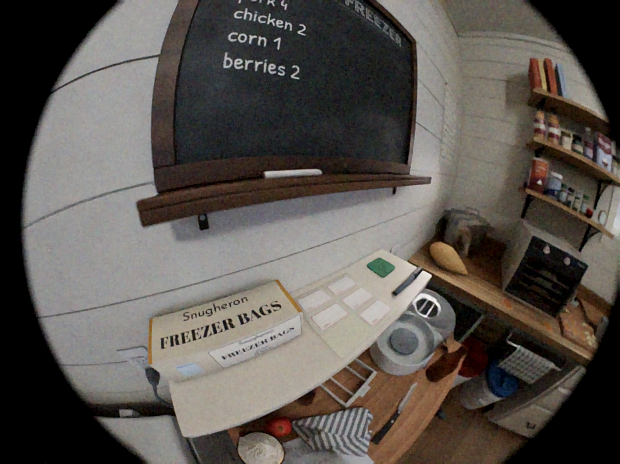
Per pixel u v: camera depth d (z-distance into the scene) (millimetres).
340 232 342
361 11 157
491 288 494
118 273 109
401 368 336
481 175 770
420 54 311
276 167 196
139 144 99
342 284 343
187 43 76
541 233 342
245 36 108
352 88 223
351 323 253
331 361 190
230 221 199
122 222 107
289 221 257
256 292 226
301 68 166
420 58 316
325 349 208
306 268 317
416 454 261
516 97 411
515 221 629
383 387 335
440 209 866
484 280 549
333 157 244
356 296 312
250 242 227
